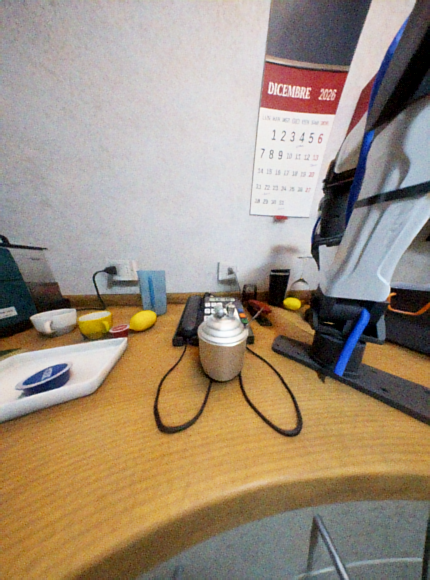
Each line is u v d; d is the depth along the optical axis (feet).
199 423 0.532
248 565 0.585
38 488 0.441
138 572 0.385
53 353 0.879
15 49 1.398
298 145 1.812
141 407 0.589
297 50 1.637
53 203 1.601
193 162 1.685
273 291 1.896
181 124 1.597
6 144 1.484
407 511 0.658
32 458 0.494
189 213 1.807
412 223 0.528
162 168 1.653
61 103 1.465
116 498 0.404
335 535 0.635
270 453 0.467
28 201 1.578
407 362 0.932
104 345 0.940
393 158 0.495
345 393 0.679
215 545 0.536
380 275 0.614
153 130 1.574
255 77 1.625
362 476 0.463
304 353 0.887
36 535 0.387
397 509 0.649
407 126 0.467
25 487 0.447
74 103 1.473
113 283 1.876
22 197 1.568
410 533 0.686
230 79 1.593
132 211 1.707
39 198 1.581
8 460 0.501
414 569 0.730
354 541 0.656
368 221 0.562
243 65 1.591
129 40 1.450
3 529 0.403
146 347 0.974
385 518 0.652
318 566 0.652
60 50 1.417
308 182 1.937
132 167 1.613
